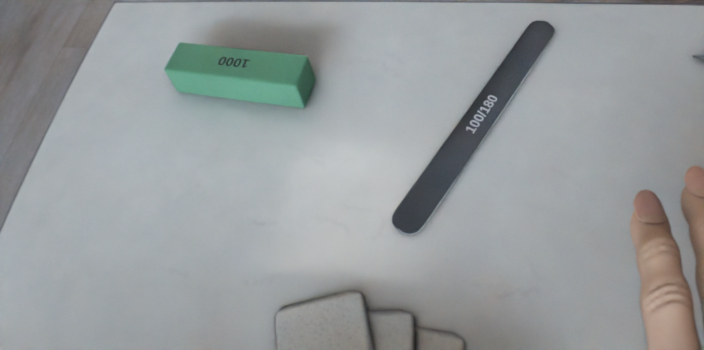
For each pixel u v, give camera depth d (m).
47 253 0.328
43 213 0.346
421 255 0.326
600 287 0.309
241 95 0.394
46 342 0.292
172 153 0.374
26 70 1.465
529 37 0.420
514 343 0.292
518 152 0.366
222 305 0.309
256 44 0.432
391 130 0.380
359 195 0.351
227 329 0.300
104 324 0.300
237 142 0.378
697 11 0.435
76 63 1.474
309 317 0.301
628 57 0.410
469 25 0.435
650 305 0.205
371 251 0.328
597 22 0.432
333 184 0.357
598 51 0.415
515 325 0.298
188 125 0.388
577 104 0.387
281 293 0.313
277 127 0.385
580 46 0.418
